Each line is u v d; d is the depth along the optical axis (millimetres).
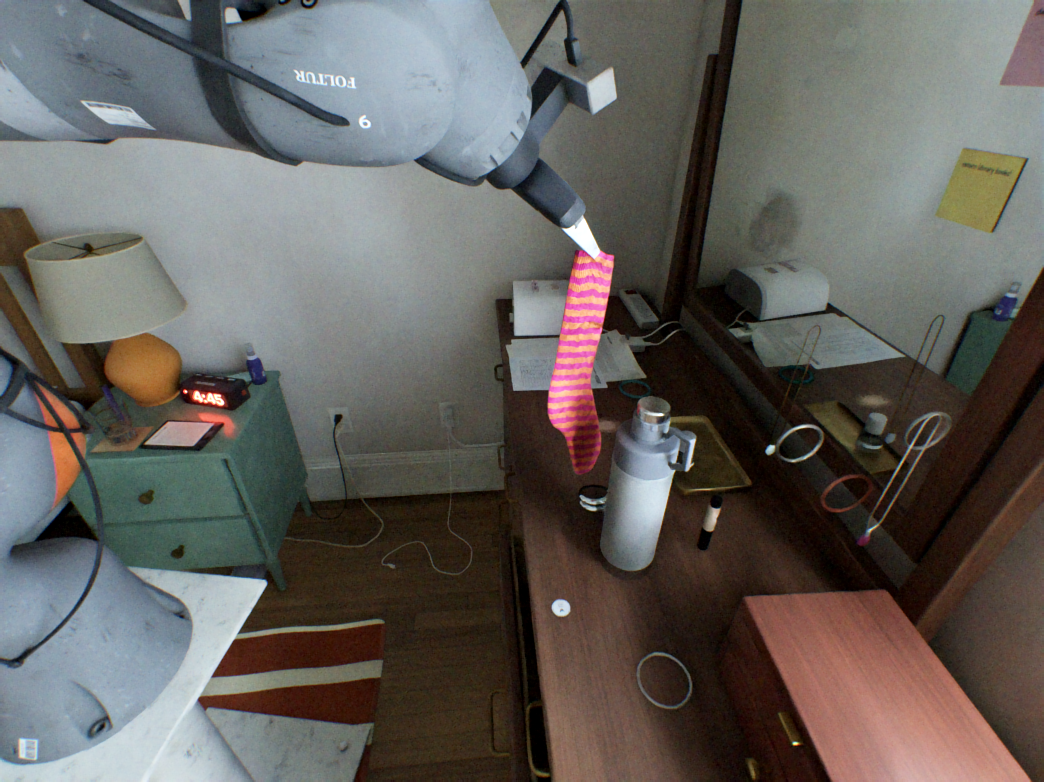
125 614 660
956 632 617
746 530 758
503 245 1470
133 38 240
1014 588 546
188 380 1377
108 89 264
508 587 910
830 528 707
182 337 1531
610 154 1361
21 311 1378
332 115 257
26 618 554
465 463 1900
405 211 1391
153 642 691
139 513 1312
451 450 1874
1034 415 431
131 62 248
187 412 1366
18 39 249
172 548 1394
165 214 1336
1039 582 521
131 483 1256
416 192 1366
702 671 581
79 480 1235
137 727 657
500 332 1313
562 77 383
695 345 1167
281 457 1572
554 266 1521
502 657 1425
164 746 641
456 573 1658
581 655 595
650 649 602
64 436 567
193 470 1252
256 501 1388
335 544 1746
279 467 1553
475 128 333
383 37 238
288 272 1453
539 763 857
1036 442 430
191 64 243
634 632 620
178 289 1449
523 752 691
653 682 570
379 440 1822
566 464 880
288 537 1770
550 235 1467
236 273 1440
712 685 568
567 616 637
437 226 1422
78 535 1775
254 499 1376
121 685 650
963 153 492
